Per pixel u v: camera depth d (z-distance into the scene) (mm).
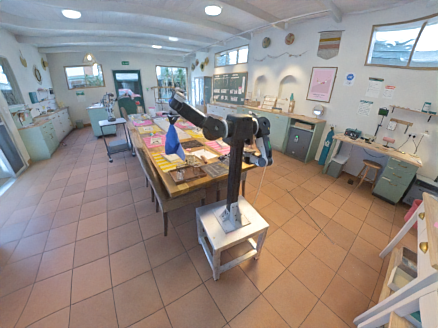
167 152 1066
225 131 757
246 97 4649
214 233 1008
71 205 1731
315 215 1794
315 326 825
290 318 886
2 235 1182
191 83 7392
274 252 1360
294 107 3320
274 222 1694
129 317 845
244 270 1208
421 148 1779
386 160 2235
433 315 384
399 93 1859
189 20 2875
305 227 1627
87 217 1592
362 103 2344
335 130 2851
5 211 1459
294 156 3326
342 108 2642
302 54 2954
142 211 1759
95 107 3878
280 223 1681
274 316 904
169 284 1079
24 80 2714
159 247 1360
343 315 860
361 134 2484
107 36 3661
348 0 1721
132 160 2968
